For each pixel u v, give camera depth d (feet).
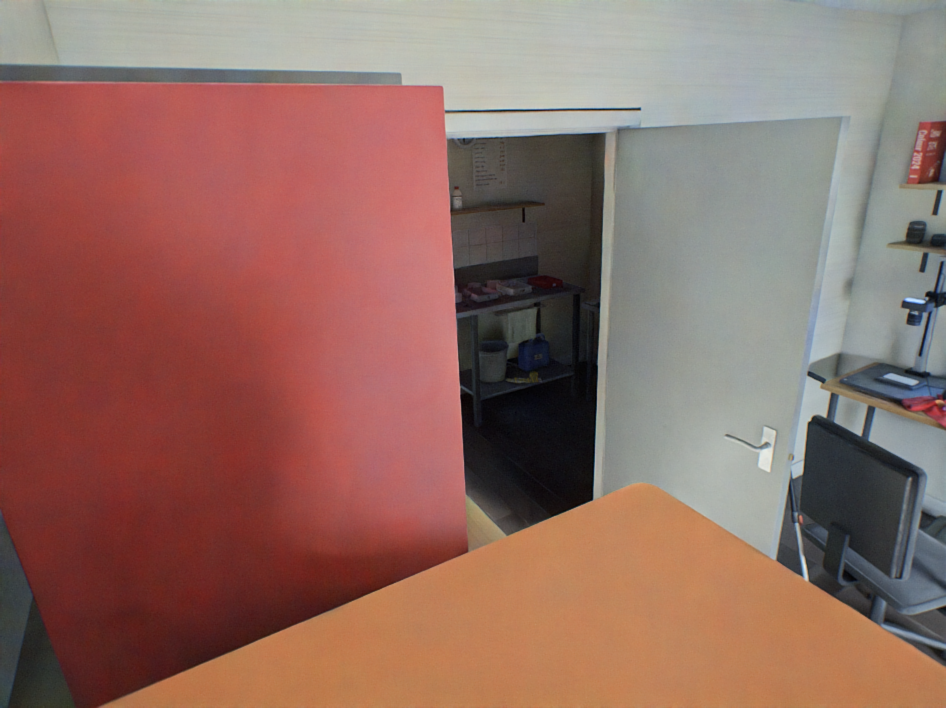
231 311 0.745
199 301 0.723
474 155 13.793
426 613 0.455
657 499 0.582
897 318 9.828
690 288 6.386
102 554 0.749
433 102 0.803
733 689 0.382
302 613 0.928
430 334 0.904
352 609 0.459
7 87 0.579
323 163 0.752
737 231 5.752
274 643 0.430
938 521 9.089
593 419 13.827
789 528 9.771
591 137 15.366
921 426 9.841
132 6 4.228
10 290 0.625
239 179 0.707
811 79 8.236
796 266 5.317
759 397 5.936
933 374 9.526
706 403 6.533
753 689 0.381
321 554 0.915
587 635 0.428
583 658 0.409
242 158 0.703
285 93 0.706
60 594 0.737
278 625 0.912
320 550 0.912
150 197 0.666
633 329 7.267
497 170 14.215
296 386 0.817
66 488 0.706
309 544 0.899
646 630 0.430
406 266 0.851
